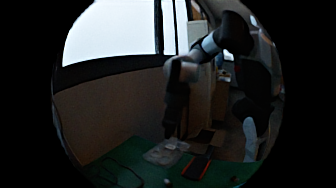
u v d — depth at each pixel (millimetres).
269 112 349
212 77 1513
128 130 776
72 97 408
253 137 377
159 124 1119
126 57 711
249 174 238
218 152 1388
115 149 499
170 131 431
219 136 1112
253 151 354
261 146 390
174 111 405
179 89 389
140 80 839
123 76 699
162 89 1101
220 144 982
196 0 1900
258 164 261
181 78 390
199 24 1259
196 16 3235
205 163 386
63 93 352
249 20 2781
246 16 2521
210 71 1381
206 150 1033
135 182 316
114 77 640
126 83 728
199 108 1589
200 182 308
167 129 434
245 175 251
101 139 575
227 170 331
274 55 229
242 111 513
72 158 246
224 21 292
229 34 279
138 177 345
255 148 348
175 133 1468
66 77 363
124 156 458
